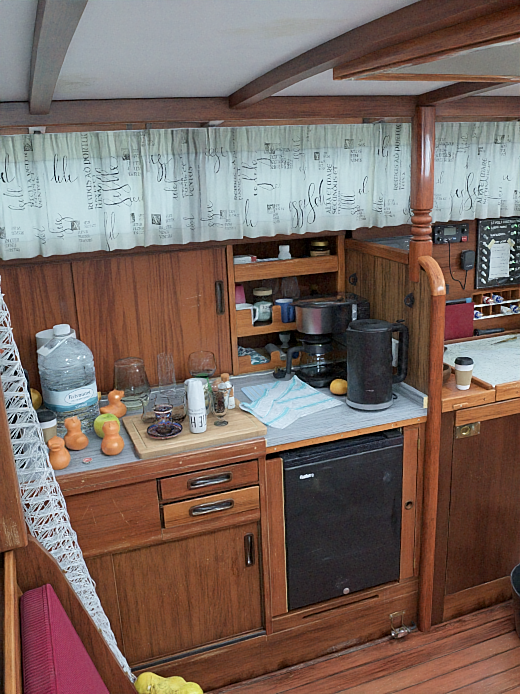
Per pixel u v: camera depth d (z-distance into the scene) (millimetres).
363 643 2386
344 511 2193
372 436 2211
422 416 2203
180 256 2396
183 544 2046
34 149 1865
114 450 1915
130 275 2349
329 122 2256
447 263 2781
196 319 2478
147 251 2326
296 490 2103
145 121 1752
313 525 2162
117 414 2196
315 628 2286
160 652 2118
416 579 2396
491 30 877
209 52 1270
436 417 2191
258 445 1991
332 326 2362
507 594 2566
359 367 2154
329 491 2150
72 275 2293
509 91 2038
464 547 2413
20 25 967
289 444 2046
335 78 1314
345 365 2476
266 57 1353
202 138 2048
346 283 2641
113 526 1917
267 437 2018
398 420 2167
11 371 1156
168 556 2038
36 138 1869
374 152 2256
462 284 2835
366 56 1189
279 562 2161
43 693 929
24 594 1159
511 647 2329
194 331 2487
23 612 1113
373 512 2237
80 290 2301
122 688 1335
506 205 2535
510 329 2993
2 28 976
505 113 2134
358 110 1953
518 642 2351
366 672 2252
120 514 1915
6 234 1935
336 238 2604
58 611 1140
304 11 985
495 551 2477
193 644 2156
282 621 2226
